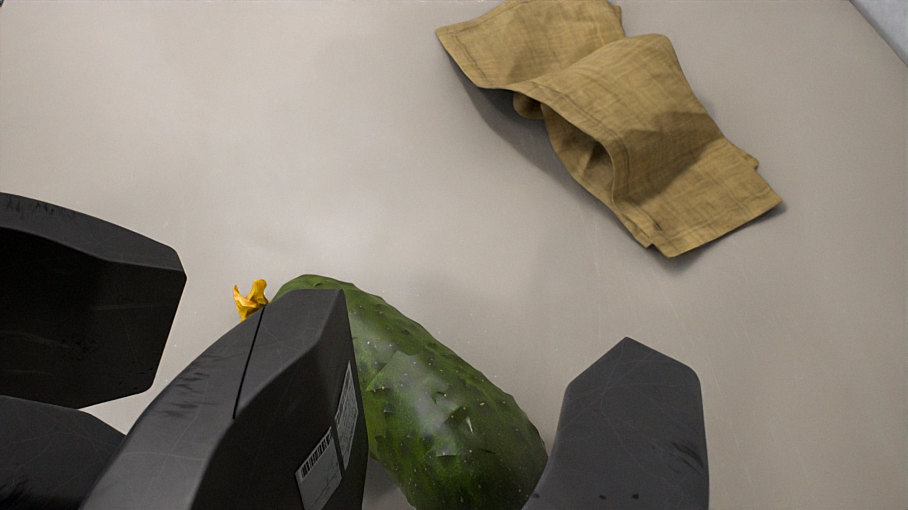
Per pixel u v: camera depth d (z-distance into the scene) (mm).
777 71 396
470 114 383
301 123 383
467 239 328
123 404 281
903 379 275
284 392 125
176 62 422
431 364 223
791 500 248
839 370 279
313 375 134
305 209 343
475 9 445
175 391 118
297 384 129
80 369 218
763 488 251
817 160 352
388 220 337
